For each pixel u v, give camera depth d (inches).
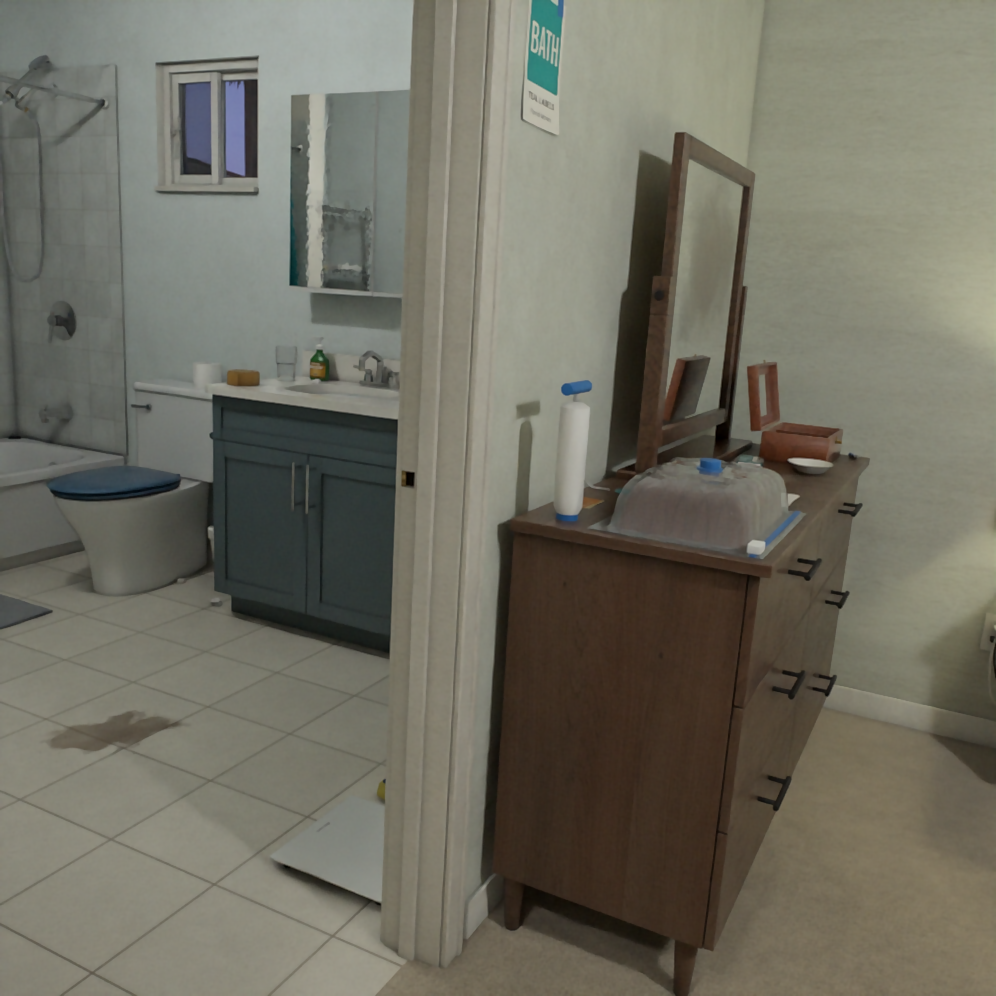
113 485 136.86
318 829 84.21
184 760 96.79
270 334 149.30
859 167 106.62
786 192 110.62
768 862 85.27
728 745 62.23
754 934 75.44
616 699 65.35
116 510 136.81
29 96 157.06
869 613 114.62
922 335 106.66
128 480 140.35
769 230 112.22
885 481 111.16
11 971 66.77
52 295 169.89
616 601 64.05
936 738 112.18
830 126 107.26
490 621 68.42
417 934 69.92
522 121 61.00
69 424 173.78
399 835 69.04
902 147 104.31
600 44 69.87
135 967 67.87
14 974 66.51
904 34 102.34
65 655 120.75
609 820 67.29
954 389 106.12
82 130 159.54
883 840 89.93
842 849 88.02
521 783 70.20
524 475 69.73
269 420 126.18
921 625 112.11
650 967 71.03
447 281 59.29
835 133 107.15
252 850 82.42
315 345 145.65
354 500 122.00
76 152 161.06
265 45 140.30
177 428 151.03
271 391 125.19
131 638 127.54
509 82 57.21
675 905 66.04
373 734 104.75
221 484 131.74
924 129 103.04
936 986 70.85
